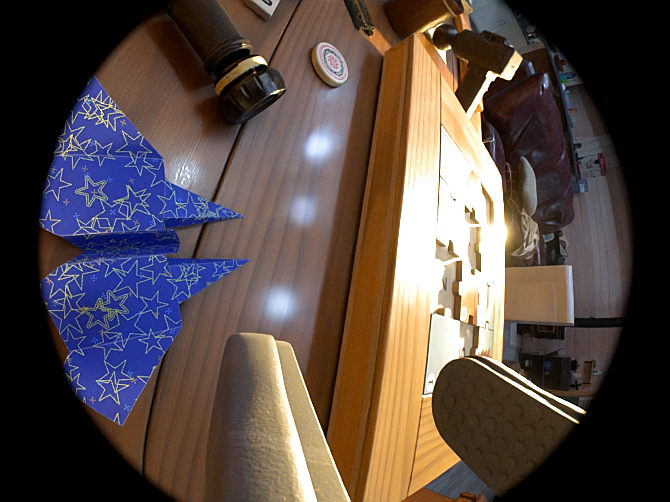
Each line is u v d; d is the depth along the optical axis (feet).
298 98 0.679
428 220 0.802
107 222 0.340
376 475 0.542
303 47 0.707
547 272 5.246
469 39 1.231
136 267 0.364
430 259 0.790
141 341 0.364
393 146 0.790
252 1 0.566
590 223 13.342
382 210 0.741
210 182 0.503
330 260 0.712
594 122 14.195
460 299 0.947
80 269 0.311
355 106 0.850
